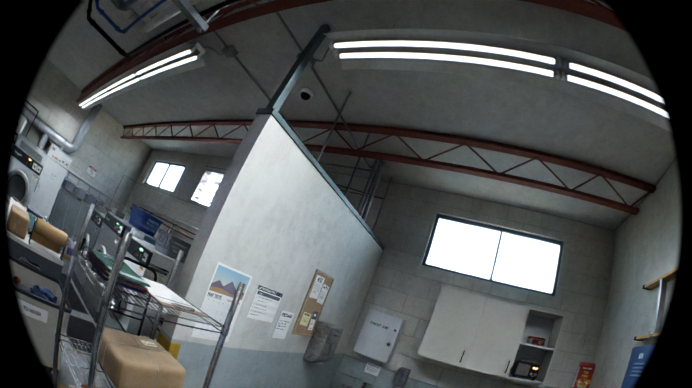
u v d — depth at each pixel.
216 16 1.817
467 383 2.455
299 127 3.121
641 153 1.345
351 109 2.579
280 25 1.844
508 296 2.659
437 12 1.359
